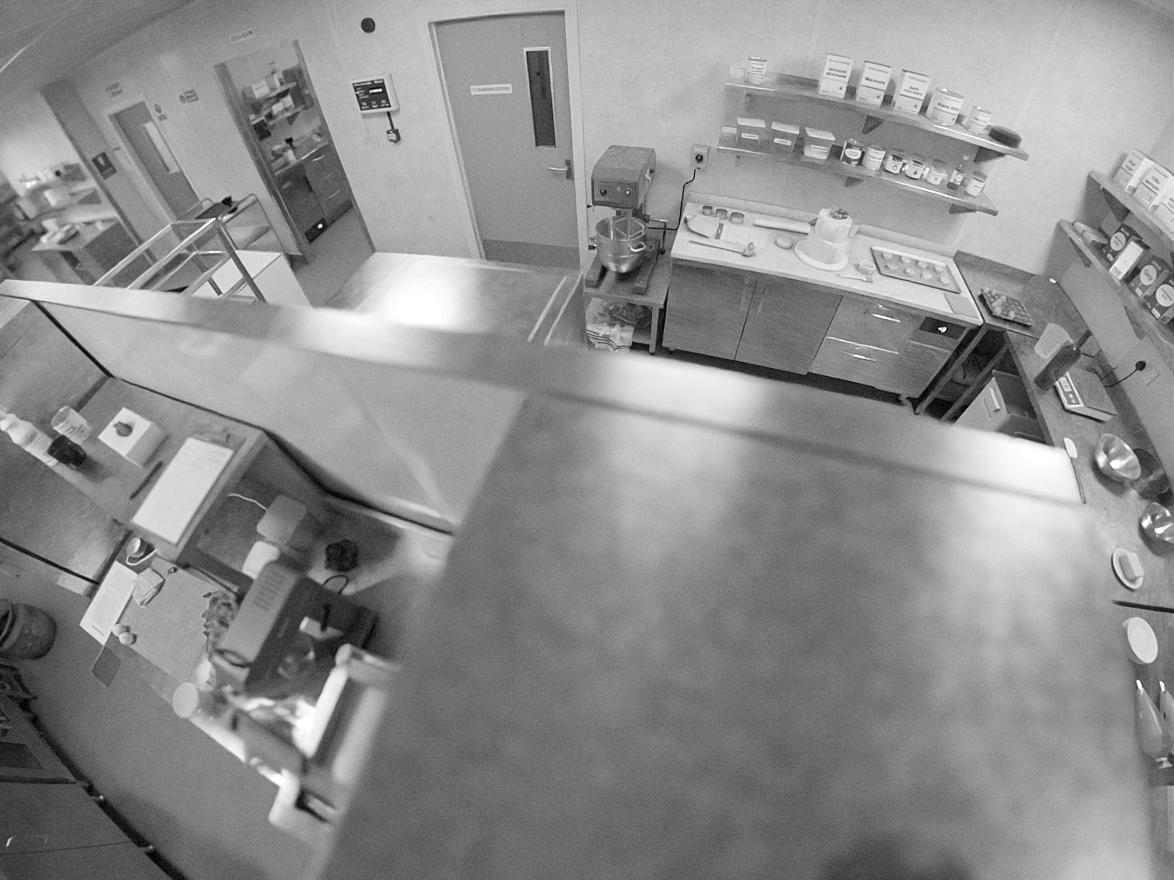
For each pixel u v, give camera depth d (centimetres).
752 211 259.1
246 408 97.0
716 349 280.0
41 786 104.0
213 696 102.4
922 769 28.2
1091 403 152.2
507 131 265.3
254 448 98.9
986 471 46.5
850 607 37.5
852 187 227.7
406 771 30.2
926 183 195.1
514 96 244.1
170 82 252.8
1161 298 127.9
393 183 310.3
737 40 183.9
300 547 133.6
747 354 275.6
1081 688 29.5
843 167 199.5
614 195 221.0
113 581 121.7
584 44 204.4
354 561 131.1
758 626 37.1
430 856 26.2
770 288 232.0
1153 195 128.0
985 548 39.7
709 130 228.1
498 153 280.2
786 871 24.9
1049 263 211.1
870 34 160.7
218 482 91.2
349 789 28.9
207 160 319.7
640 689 34.4
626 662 35.8
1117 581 111.5
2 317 84.5
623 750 31.5
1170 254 117.4
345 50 225.8
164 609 117.2
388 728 32.2
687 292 251.0
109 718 157.3
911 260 230.1
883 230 239.1
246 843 133.9
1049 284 219.1
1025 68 141.7
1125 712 27.1
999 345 270.8
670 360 304.7
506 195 307.3
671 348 303.2
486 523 44.0
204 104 269.6
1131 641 95.3
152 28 212.1
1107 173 157.2
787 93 177.5
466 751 31.4
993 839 23.6
